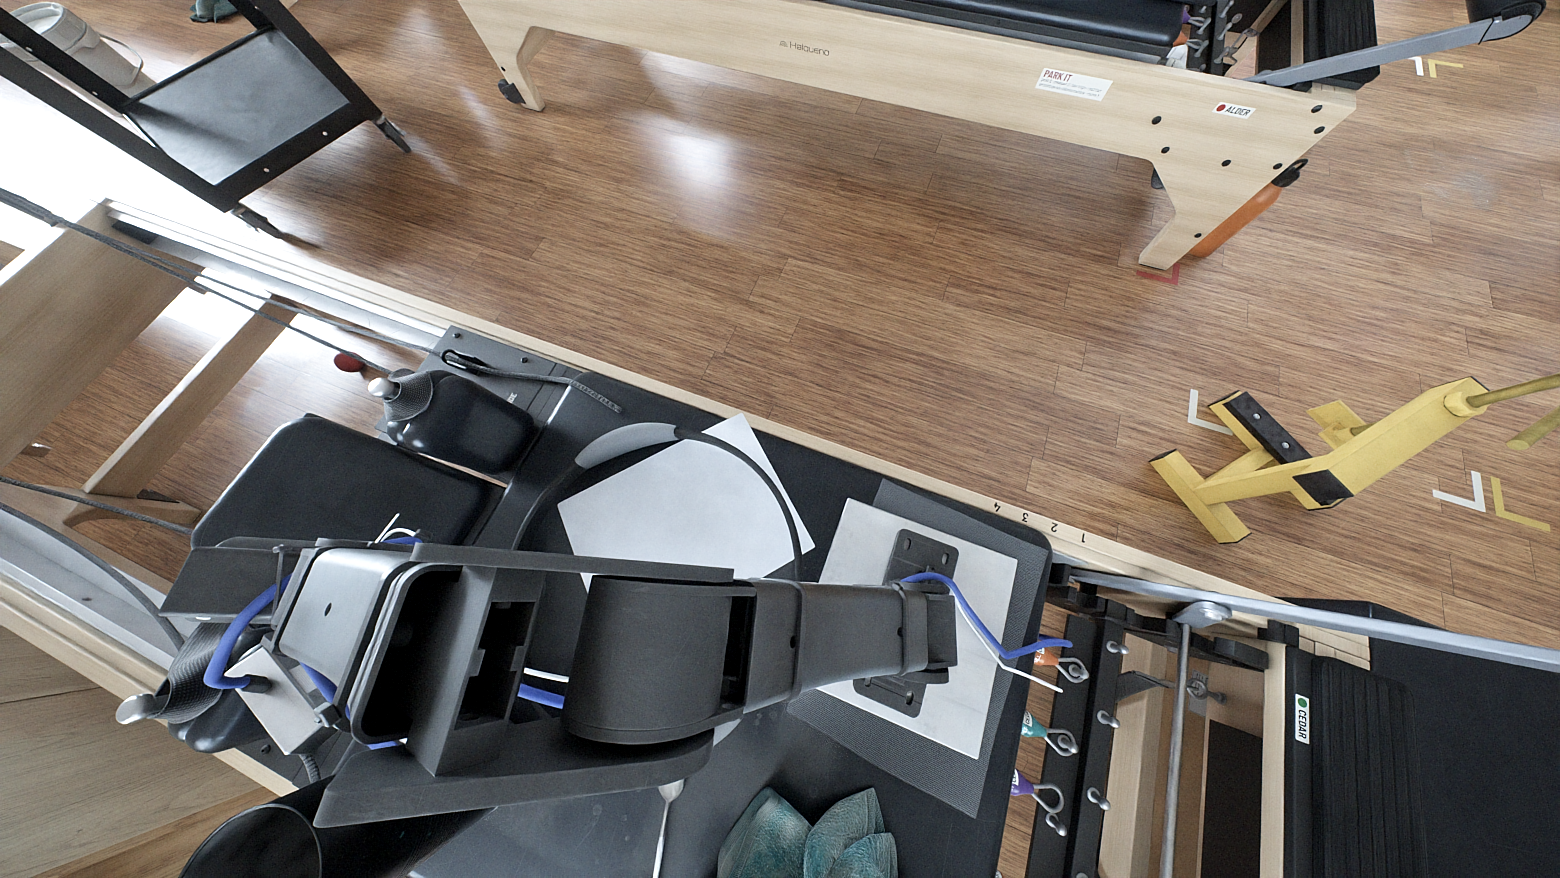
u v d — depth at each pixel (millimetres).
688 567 170
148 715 343
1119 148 1003
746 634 213
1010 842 816
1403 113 1417
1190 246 1148
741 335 1218
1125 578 548
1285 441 1002
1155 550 983
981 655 459
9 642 704
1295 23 914
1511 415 1060
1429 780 494
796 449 565
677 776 152
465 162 1496
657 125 1525
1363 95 1451
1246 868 498
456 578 180
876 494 540
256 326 1105
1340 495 681
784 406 1138
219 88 1374
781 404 1141
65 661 554
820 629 247
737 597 225
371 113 1361
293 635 221
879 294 1248
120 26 1858
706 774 444
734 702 202
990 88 989
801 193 1392
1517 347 1121
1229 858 517
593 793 138
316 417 518
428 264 1346
